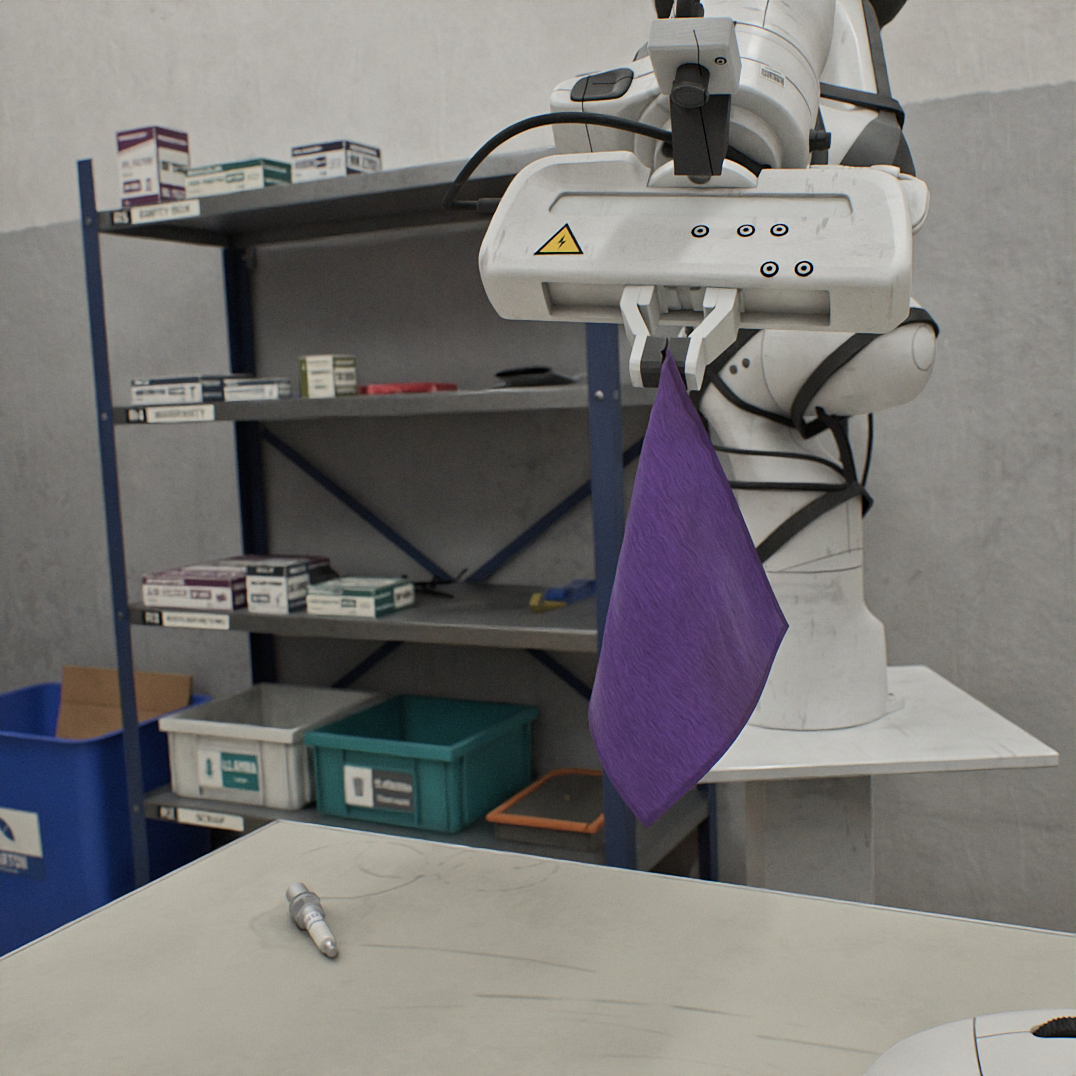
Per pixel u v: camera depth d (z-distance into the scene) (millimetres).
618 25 2163
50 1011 664
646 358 561
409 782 2089
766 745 1092
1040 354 1923
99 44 2692
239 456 2601
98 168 2735
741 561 572
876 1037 601
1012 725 1121
